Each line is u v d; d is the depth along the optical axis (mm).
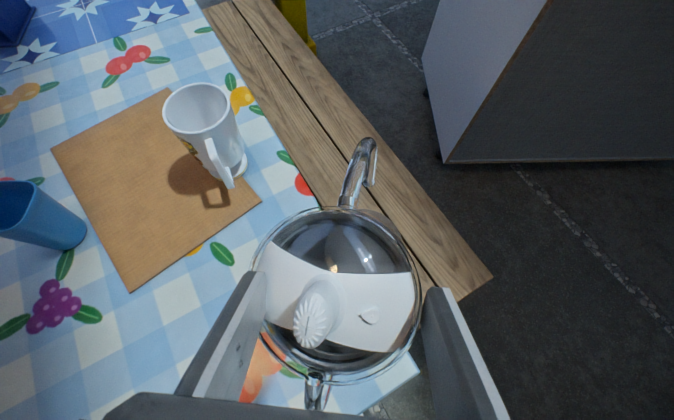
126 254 416
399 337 127
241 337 103
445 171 1339
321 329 99
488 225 1233
